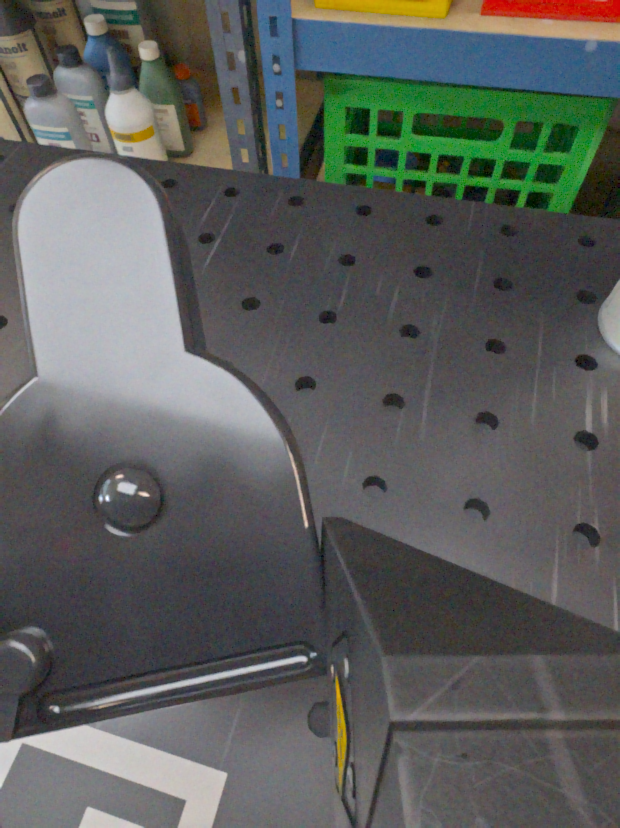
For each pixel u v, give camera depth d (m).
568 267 0.345
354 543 0.096
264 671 0.119
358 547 0.092
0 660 0.110
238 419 0.123
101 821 0.200
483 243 0.360
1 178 0.420
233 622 0.117
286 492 0.121
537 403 0.291
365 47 0.571
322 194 0.394
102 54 0.868
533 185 0.686
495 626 0.051
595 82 0.544
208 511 0.120
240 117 0.668
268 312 0.334
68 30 0.946
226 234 0.375
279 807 0.200
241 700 0.219
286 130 0.666
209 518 0.120
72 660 0.115
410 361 0.309
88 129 0.882
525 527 0.254
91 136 0.892
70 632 0.116
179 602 0.117
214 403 0.123
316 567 0.120
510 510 0.259
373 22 0.552
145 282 0.126
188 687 0.118
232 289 0.346
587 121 0.609
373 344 0.317
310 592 0.119
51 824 0.200
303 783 0.204
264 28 0.577
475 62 0.556
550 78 0.551
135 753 0.211
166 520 0.119
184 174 0.414
